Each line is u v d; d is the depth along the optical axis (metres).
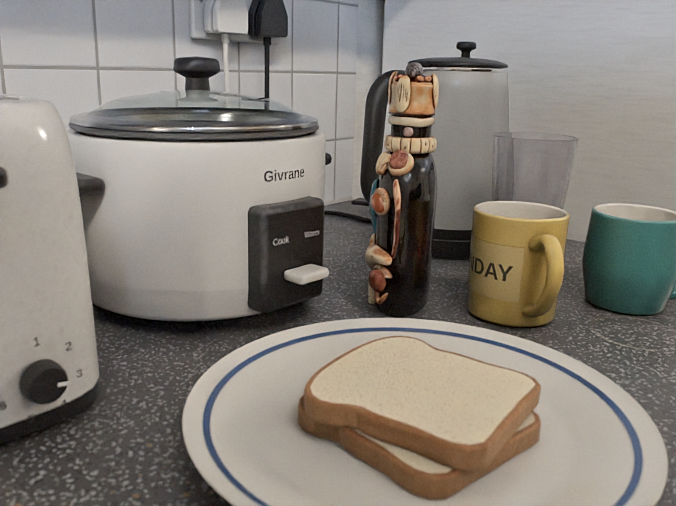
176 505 0.313
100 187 0.473
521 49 0.860
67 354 0.368
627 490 0.304
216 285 0.495
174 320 0.504
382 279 0.544
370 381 0.371
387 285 0.552
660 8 0.747
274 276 0.500
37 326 0.350
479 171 0.732
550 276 0.497
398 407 0.343
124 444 0.363
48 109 0.350
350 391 0.359
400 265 0.542
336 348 0.465
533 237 0.517
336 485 0.319
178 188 0.470
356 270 0.691
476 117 0.720
